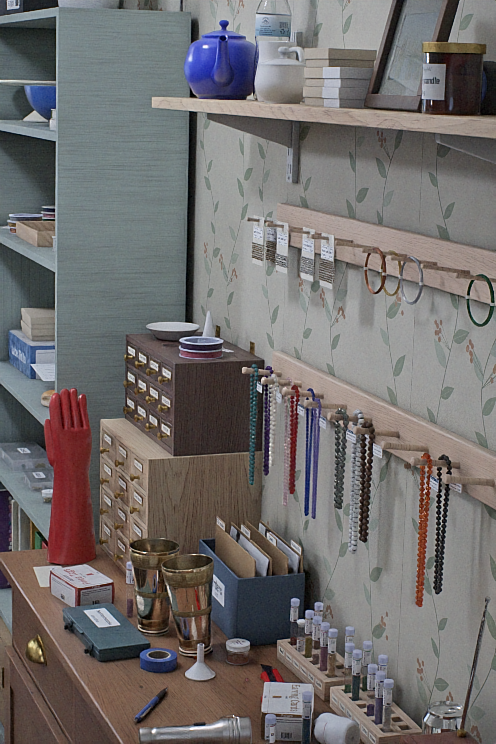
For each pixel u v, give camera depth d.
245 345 2.941
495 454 2.029
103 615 2.684
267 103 2.343
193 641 2.555
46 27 3.754
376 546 2.413
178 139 3.145
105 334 3.169
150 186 3.143
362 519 2.293
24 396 3.527
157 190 3.150
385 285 2.343
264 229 2.819
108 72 3.067
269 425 2.727
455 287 2.094
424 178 2.205
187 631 2.552
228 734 2.197
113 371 3.190
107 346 3.175
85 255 3.122
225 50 2.560
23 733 3.000
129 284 3.167
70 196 3.088
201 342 2.862
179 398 2.802
